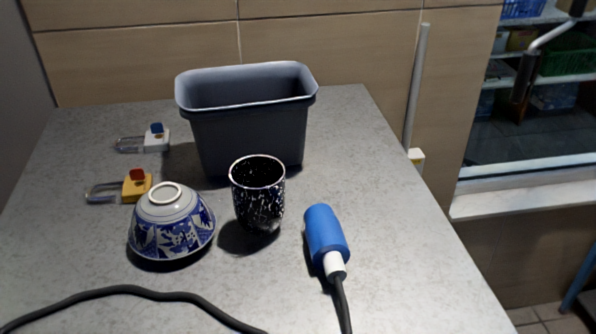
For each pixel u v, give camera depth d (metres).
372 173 0.752
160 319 0.531
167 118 0.891
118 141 0.809
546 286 1.758
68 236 0.637
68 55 0.929
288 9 0.953
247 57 0.999
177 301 0.551
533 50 0.934
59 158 0.785
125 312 0.539
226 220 0.663
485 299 0.554
